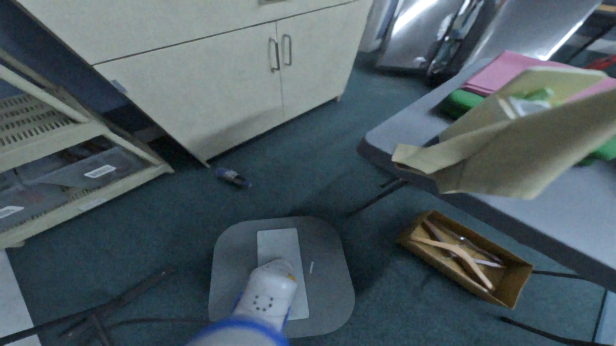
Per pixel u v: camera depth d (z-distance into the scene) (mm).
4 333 630
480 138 198
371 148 296
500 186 187
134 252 848
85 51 442
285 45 774
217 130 911
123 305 738
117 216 943
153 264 822
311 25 776
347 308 514
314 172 1119
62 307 731
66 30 401
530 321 732
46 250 847
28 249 848
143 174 958
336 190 1051
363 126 1358
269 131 1311
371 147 294
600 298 780
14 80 475
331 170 1129
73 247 856
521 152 169
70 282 778
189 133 820
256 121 1043
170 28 505
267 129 1173
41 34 659
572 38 2198
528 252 880
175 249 859
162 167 1000
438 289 788
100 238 881
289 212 971
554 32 1083
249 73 771
